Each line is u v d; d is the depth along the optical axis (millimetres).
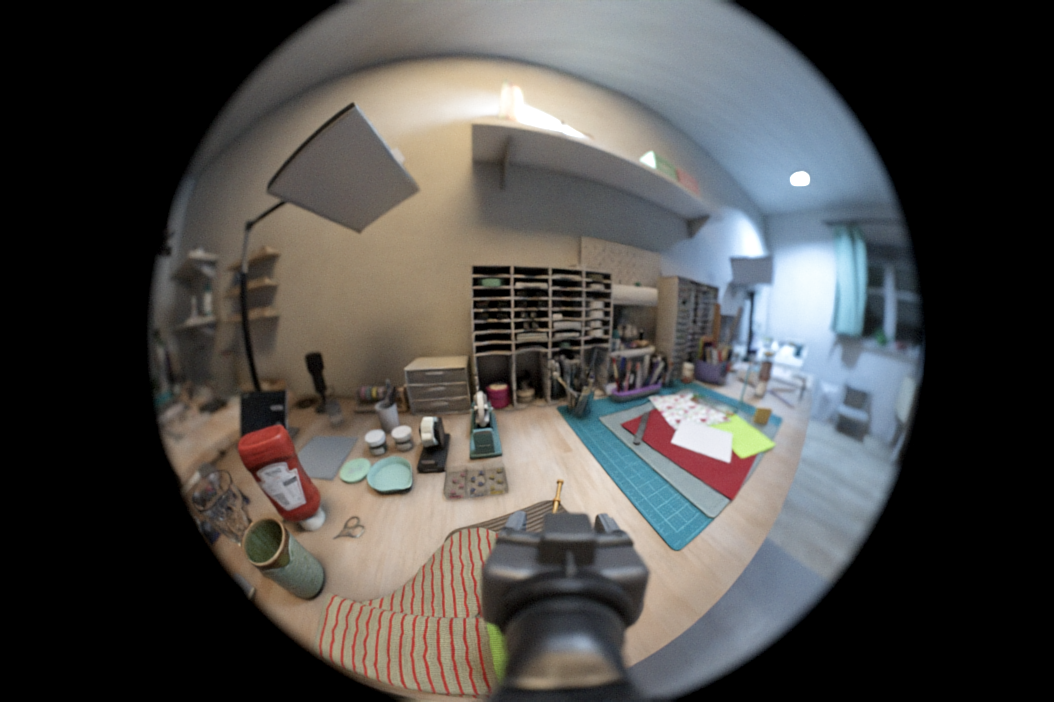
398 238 504
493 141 425
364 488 210
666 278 694
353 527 133
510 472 311
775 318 1421
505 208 584
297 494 96
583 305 547
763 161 599
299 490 101
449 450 357
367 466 252
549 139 424
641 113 648
